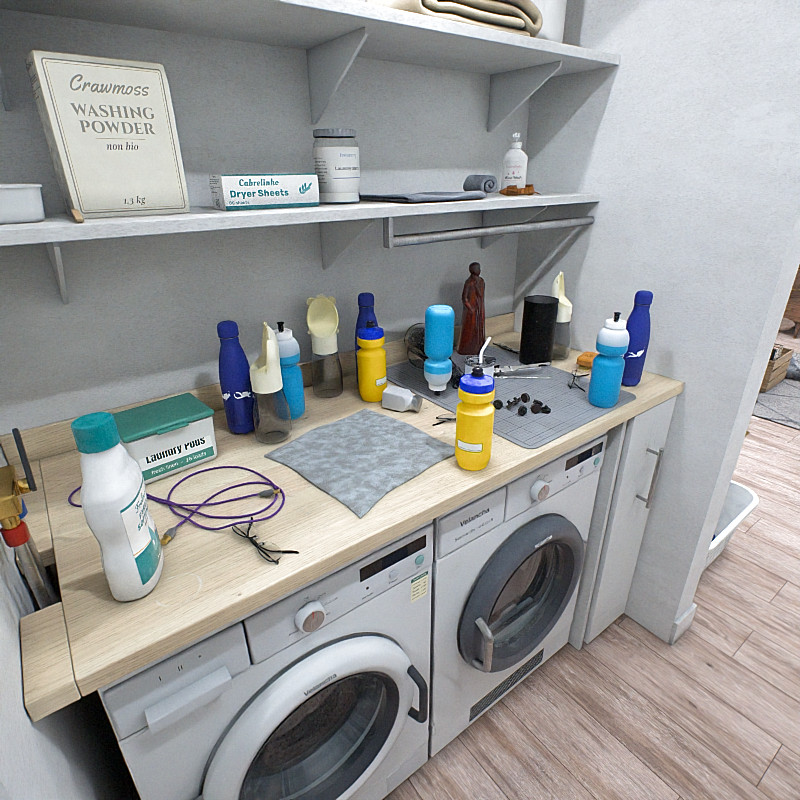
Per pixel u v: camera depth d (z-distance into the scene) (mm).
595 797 1278
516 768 1342
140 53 954
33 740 572
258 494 926
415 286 1544
